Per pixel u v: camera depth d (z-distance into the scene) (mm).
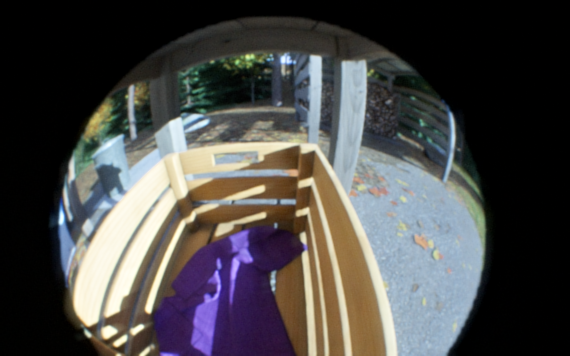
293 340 237
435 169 1788
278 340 237
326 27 104
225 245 353
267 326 255
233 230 414
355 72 225
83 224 553
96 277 118
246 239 373
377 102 2196
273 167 320
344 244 153
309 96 1182
